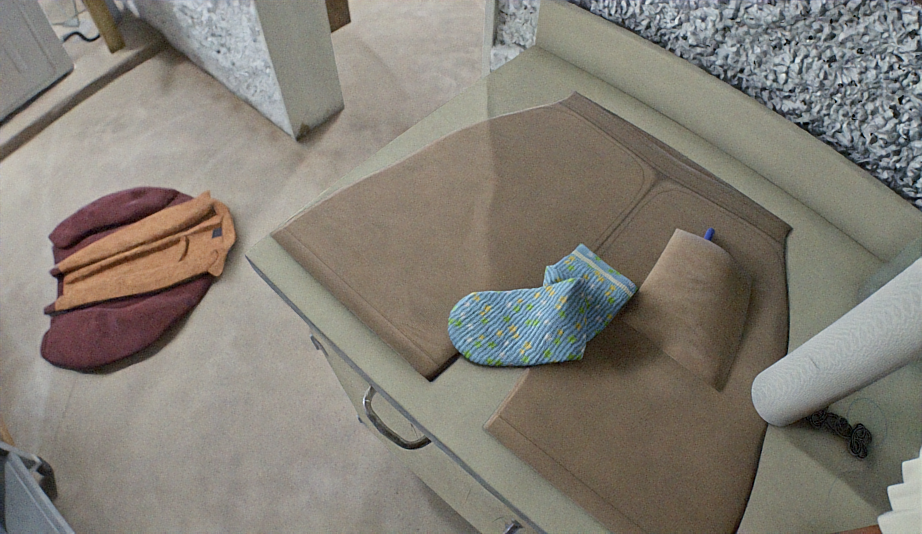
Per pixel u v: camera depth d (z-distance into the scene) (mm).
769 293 558
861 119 541
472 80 2143
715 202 626
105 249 1616
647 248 587
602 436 472
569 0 736
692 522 428
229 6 1553
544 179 638
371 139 1944
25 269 1614
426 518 1252
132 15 2406
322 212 607
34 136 2002
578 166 651
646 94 716
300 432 1361
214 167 1870
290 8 1527
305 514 1245
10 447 1099
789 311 549
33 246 1670
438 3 2489
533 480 454
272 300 1574
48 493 1213
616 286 548
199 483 1270
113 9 2301
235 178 1839
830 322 541
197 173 1854
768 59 585
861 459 451
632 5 671
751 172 664
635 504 437
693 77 641
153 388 1406
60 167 1888
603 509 435
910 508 241
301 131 1927
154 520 1207
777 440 470
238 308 1556
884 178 560
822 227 617
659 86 690
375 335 528
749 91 637
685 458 460
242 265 1639
